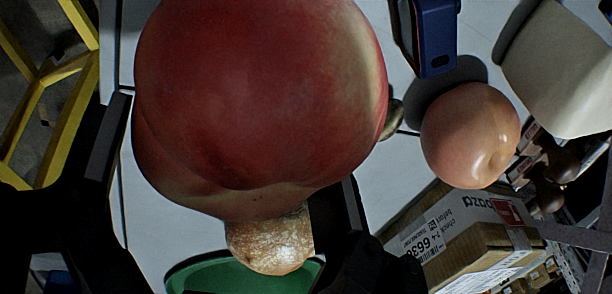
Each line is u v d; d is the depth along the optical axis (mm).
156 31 78
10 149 735
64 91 1176
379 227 420
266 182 86
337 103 80
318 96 77
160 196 305
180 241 370
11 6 874
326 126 81
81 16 797
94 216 75
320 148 84
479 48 236
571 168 264
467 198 329
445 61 187
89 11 977
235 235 306
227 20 71
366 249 113
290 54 74
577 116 180
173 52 73
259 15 73
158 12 82
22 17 916
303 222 307
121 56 196
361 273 106
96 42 861
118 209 310
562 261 1618
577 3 211
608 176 313
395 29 216
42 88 911
